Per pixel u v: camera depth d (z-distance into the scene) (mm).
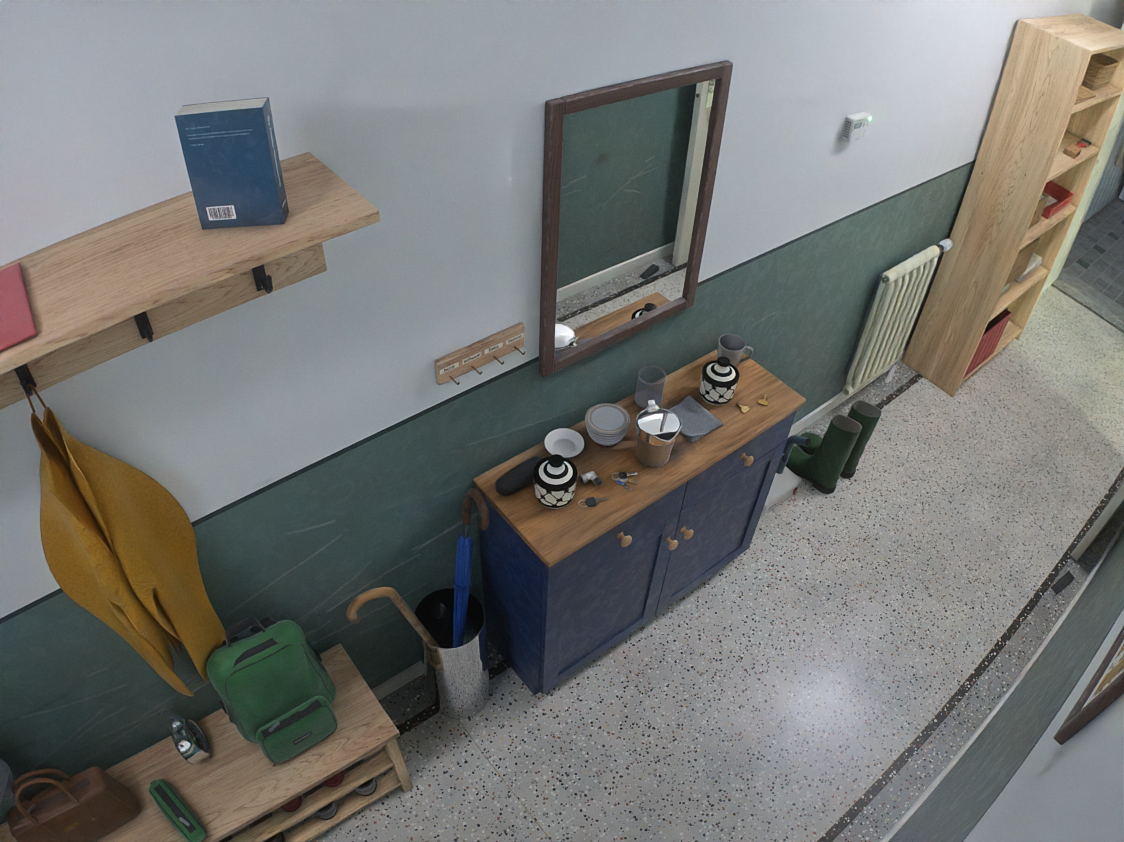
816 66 1942
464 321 1704
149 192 1093
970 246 3167
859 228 2648
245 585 1745
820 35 1873
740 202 2093
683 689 2499
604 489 2020
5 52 830
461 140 1412
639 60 1558
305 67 1136
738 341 2345
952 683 2494
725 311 2384
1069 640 1941
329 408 1601
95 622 1502
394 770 2182
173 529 1498
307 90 1162
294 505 1699
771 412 2246
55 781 1446
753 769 2294
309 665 1769
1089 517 3043
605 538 1999
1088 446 3366
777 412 2247
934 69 2349
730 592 2779
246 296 1294
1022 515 3051
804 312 2746
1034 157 2728
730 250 2203
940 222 3122
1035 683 1940
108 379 1227
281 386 1486
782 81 1892
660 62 1598
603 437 2072
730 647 2615
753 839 2128
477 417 1928
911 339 3656
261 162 986
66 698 1561
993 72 2657
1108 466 3271
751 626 2676
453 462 1973
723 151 1914
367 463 1773
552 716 2422
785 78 1892
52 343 873
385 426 1741
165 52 980
